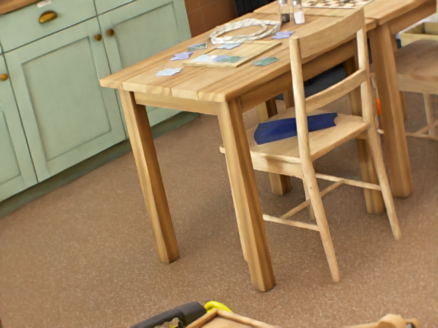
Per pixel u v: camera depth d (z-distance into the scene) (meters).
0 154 4.896
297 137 3.885
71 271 4.325
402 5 4.099
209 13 6.266
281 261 4.048
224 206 4.615
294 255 4.072
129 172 5.204
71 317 3.968
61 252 4.512
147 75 3.905
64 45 5.045
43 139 5.044
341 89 3.719
